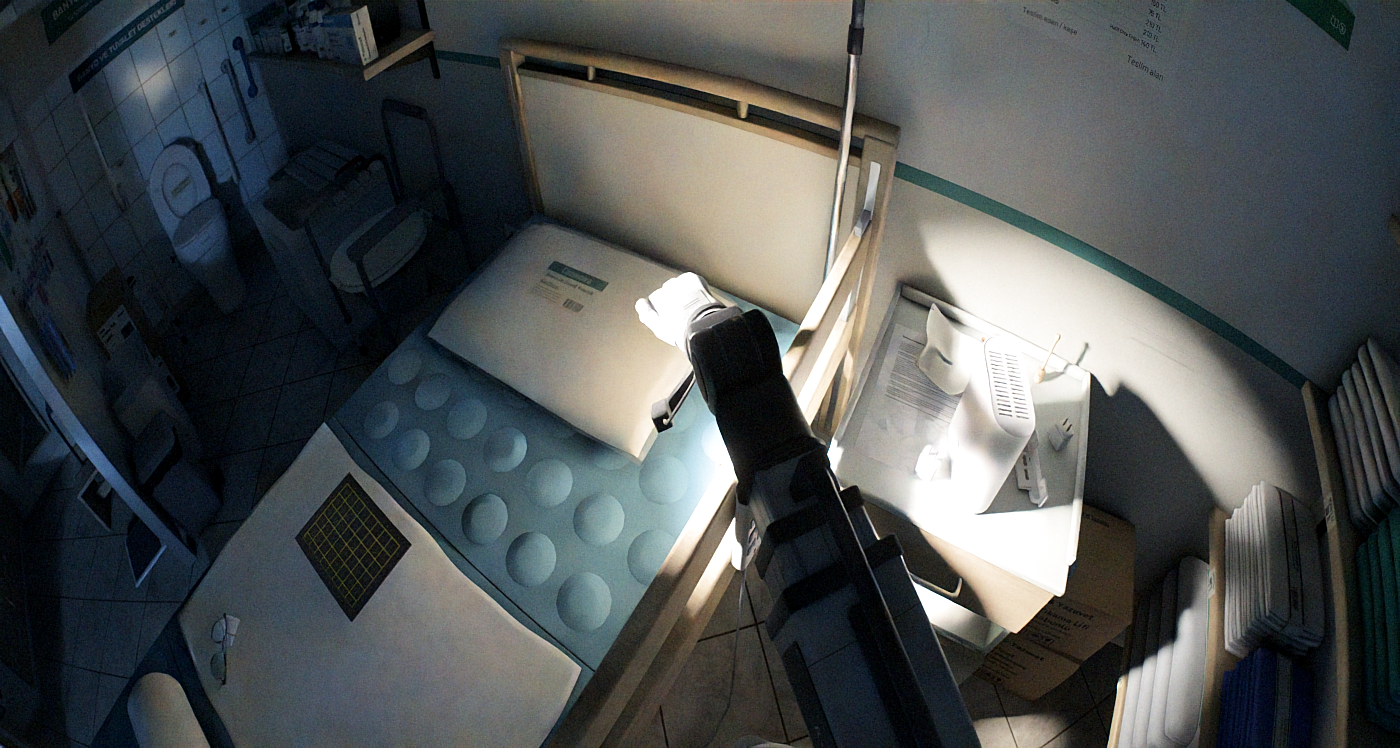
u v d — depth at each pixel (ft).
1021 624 2.641
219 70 7.538
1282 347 2.014
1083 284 2.865
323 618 2.622
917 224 3.402
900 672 0.969
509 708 2.396
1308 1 1.105
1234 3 1.465
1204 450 2.728
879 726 0.991
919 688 0.952
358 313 7.387
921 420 3.042
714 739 4.241
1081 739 3.703
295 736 2.150
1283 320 1.952
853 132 3.034
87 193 5.561
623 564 2.933
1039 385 3.138
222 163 8.280
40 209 4.211
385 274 5.824
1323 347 1.762
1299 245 1.707
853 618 1.112
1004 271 3.185
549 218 4.988
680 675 4.624
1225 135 1.831
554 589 2.842
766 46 3.310
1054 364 3.199
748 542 2.421
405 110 5.752
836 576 1.167
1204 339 2.429
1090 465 3.470
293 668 2.401
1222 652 2.103
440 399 3.680
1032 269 3.050
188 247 6.775
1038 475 2.686
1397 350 1.241
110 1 4.811
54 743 2.643
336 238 6.676
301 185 7.577
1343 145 1.250
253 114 8.593
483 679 2.486
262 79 8.498
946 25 2.593
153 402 5.125
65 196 5.094
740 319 1.609
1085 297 2.897
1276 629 1.736
